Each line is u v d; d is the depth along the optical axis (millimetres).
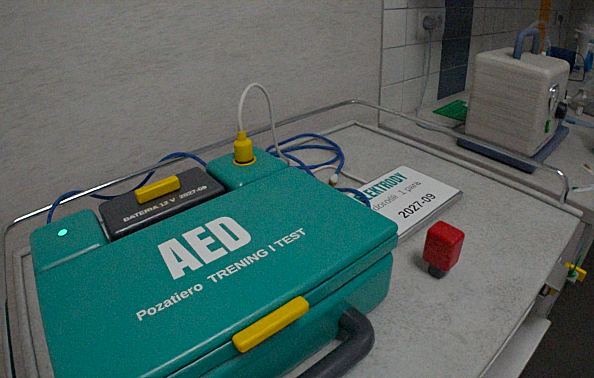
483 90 741
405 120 1004
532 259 405
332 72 822
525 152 711
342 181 587
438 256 376
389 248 326
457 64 1156
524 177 715
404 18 898
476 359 300
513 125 713
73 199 468
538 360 1231
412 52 972
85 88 504
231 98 683
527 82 655
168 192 387
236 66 663
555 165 756
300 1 692
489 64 707
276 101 753
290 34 710
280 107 766
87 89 507
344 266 288
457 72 1174
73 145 523
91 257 293
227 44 633
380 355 315
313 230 319
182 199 377
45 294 253
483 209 502
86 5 456
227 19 613
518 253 417
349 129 771
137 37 526
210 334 227
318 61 783
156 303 250
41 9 417
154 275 275
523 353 366
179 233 321
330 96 846
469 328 331
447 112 1050
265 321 241
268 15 661
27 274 411
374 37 865
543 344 1291
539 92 642
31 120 466
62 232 322
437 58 1064
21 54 423
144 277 273
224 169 424
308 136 726
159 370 204
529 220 472
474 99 767
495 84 714
